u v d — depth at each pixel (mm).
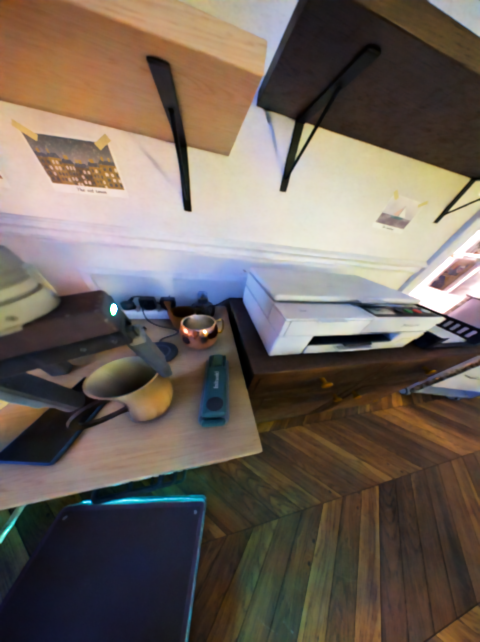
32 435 232
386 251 643
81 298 123
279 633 442
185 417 286
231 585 492
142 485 646
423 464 832
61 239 422
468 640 466
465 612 502
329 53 211
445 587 535
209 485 670
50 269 480
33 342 105
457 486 771
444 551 598
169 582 377
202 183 397
